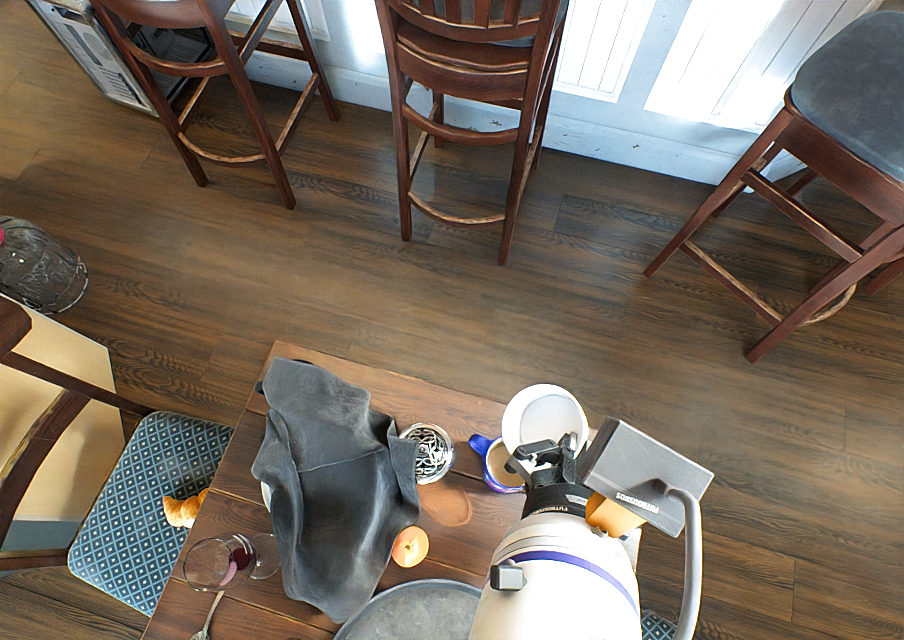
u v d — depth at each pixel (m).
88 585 1.425
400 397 0.836
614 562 0.297
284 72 1.986
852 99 0.991
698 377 1.628
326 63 1.905
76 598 1.414
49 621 1.394
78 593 1.418
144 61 1.375
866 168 1.016
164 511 0.998
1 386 1.163
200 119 2.009
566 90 1.716
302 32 1.624
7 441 1.119
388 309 1.717
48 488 1.184
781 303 1.718
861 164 1.019
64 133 1.988
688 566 0.236
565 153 1.942
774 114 1.595
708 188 1.884
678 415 1.586
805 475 1.520
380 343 1.675
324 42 1.818
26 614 1.401
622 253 1.789
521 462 0.424
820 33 1.345
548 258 1.783
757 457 1.539
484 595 0.295
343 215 1.849
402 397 0.836
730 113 1.635
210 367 1.648
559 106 1.781
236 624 0.721
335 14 1.697
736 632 1.377
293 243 1.809
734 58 1.470
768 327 1.688
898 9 1.231
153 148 1.962
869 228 1.819
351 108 2.025
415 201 1.590
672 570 1.431
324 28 1.775
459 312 1.712
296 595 0.660
